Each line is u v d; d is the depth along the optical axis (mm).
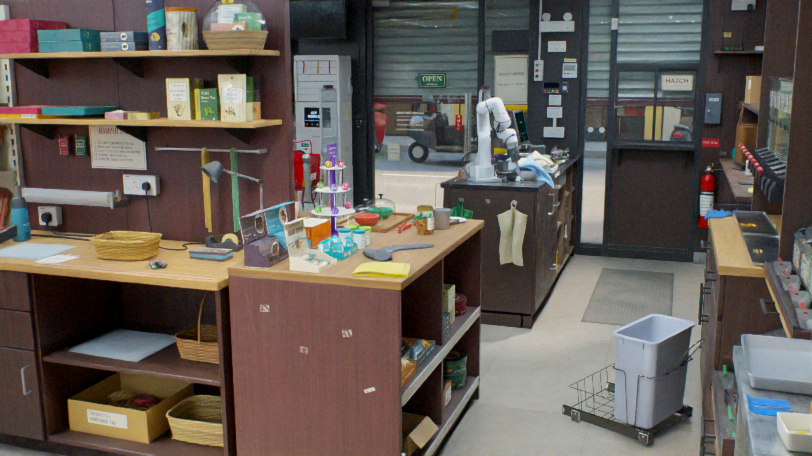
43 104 3704
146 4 3250
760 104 3845
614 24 6581
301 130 7249
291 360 2875
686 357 3612
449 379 3744
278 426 2945
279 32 3256
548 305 5532
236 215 3380
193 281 2913
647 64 6584
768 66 3803
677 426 3637
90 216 3733
